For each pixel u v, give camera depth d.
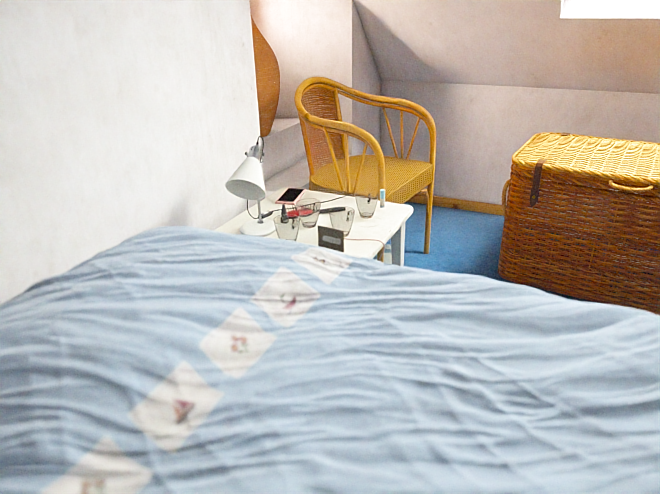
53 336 0.916
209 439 0.821
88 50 1.262
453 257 2.530
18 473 0.715
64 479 0.722
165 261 1.173
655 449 0.786
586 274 2.082
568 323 1.071
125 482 0.753
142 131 1.458
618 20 2.131
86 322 0.951
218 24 1.662
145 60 1.423
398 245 1.953
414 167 2.345
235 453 0.804
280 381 0.935
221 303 1.058
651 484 0.727
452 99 2.837
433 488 0.733
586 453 0.789
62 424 0.770
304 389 0.923
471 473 0.764
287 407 0.883
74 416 0.788
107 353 0.880
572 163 2.015
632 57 2.277
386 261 2.498
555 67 2.469
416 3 2.380
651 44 2.186
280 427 0.845
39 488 0.701
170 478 0.765
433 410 0.881
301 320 1.109
